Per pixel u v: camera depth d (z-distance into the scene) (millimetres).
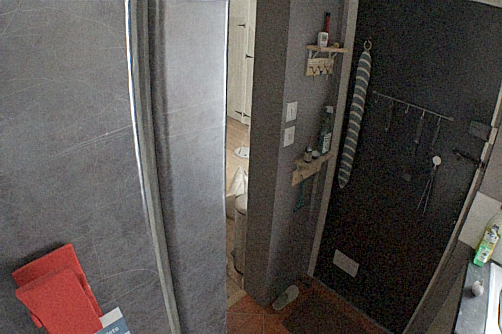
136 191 139
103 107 112
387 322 1735
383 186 1561
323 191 1900
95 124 111
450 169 1227
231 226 2701
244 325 1792
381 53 1364
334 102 1615
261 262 1782
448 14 1039
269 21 1234
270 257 1725
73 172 110
